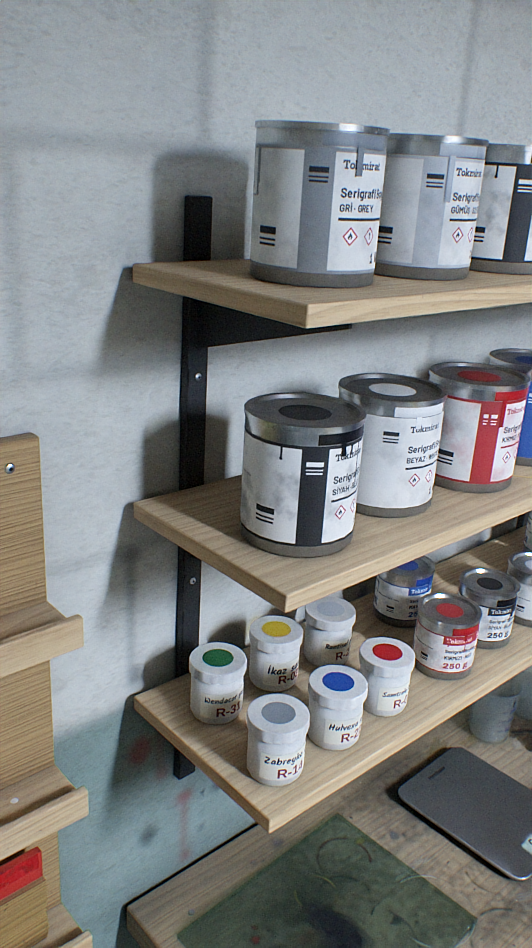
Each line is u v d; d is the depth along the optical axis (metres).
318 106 0.849
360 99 0.885
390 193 0.736
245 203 0.824
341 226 0.647
